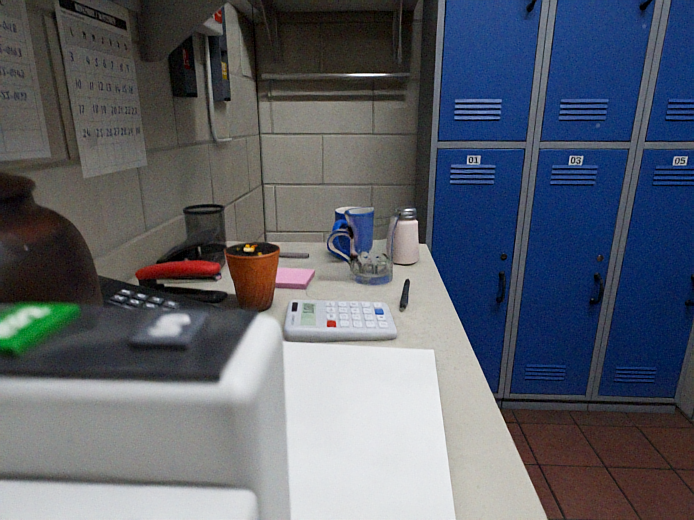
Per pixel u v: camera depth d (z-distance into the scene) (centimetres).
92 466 14.3
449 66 132.3
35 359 14.4
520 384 161.8
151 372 13.7
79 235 33.0
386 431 40.0
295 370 49.7
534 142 137.4
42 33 61.1
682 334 153.3
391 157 182.1
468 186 142.2
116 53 78.4
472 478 36.3
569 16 127.1
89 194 71.9
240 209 156.6
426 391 45.9
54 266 28.6
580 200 141.8
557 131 136.1
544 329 155.1
